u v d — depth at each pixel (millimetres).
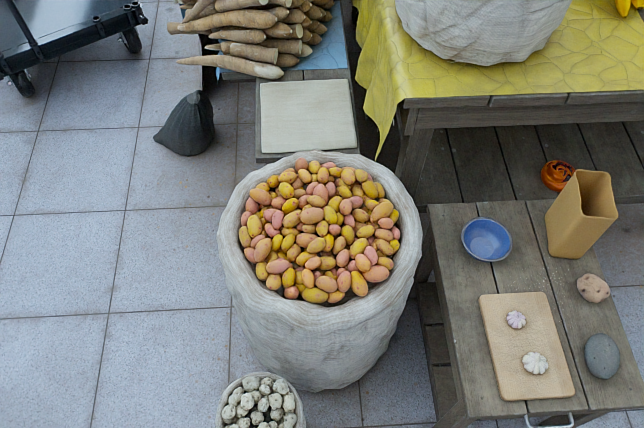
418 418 1596
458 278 1293
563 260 1323
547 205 1409
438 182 1688
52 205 1974
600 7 1374
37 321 1737
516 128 1812
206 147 2108
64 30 2088
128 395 1618
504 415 1128
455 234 1358
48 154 2099
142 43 2444
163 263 1855
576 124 1826
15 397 1610
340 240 1164
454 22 1140
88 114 2212
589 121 1320
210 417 1588
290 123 1603
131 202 1986
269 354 1347
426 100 1202
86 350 1689
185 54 2410
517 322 1197
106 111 2222
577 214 1183
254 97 2276
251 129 2182
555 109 1274
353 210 1224
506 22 1111
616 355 1154
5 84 2295
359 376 1584
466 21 1130
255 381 1239
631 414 1611
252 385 1234
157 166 2076
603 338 1174
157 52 2414
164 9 2573
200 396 1620
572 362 1188
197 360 1678
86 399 1610
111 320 1743
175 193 2010
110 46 2430
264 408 1202
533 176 1706
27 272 1829
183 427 1573
